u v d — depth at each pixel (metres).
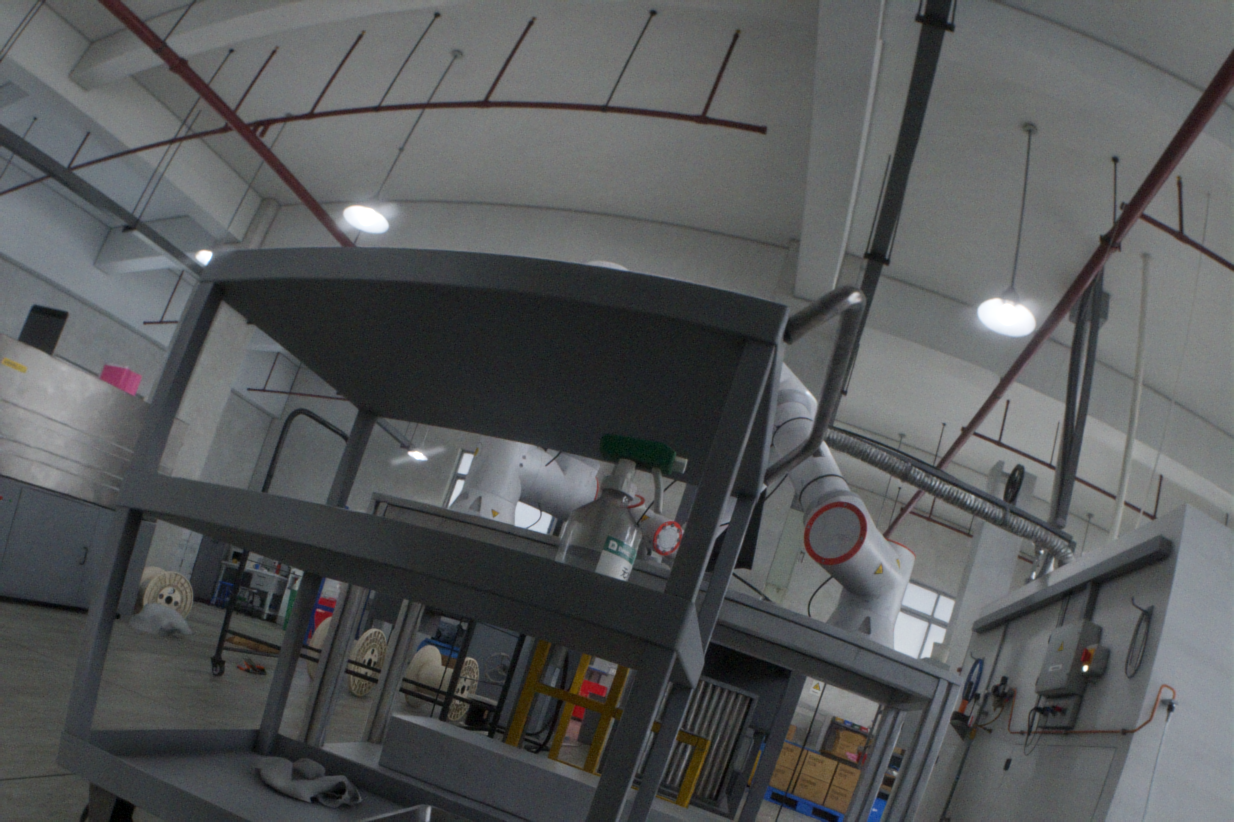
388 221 5.354
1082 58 1.473
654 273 4.876
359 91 3.675
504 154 4.320
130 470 0.696
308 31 2.950
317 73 3.455
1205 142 1.416
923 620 9.146
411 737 1.315
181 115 3.966
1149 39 1.213
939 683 1.043
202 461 6.566
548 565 0.592
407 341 0.742
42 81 2.695
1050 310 3.796
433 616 6.788
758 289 4.693
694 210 4.480
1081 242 2.940
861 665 1.071
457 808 1.127
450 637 10.602
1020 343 4.203
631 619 0.581
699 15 2.404
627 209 4.730
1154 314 3.139
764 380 0.533
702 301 0.528
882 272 4.378
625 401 0.756
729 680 2.778
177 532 6.689
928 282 4.236
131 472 0.695
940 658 4.039
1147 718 1.823
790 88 2.809
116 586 0.736
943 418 6.211
